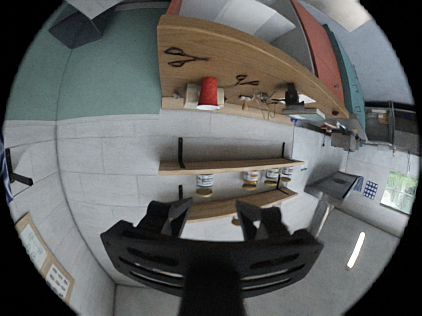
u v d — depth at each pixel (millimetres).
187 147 761
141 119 649
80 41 295
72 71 397
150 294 714
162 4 495
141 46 556
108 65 508
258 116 869
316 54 349
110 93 555
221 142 826
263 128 920
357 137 1036
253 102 703
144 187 707
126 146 642
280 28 409
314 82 293
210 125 786
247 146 894
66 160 486
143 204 717
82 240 528
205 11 374
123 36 489
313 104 500
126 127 627
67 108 443
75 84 436
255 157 932
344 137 954
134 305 478
